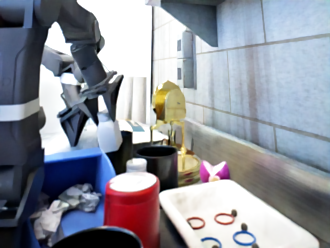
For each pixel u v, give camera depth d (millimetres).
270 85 696
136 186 367
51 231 428
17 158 379
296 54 623
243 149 648
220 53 947
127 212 344
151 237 348
